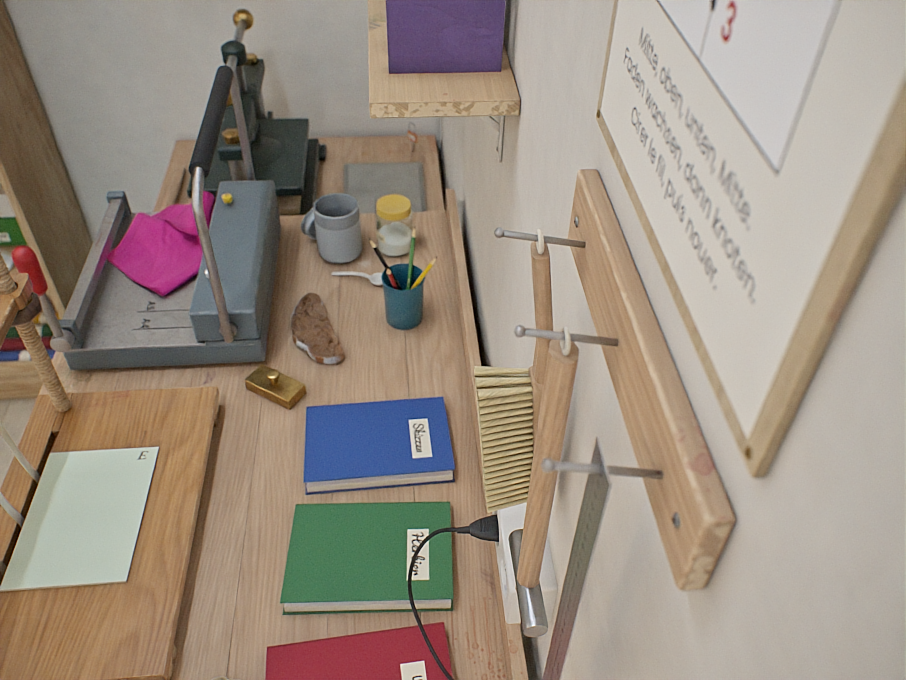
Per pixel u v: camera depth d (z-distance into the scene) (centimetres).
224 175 180.4
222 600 102.8
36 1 192.0
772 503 33.1
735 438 34.7
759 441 32.5
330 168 208.3
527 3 83.7
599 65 56.7
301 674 94.0
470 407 127.6
